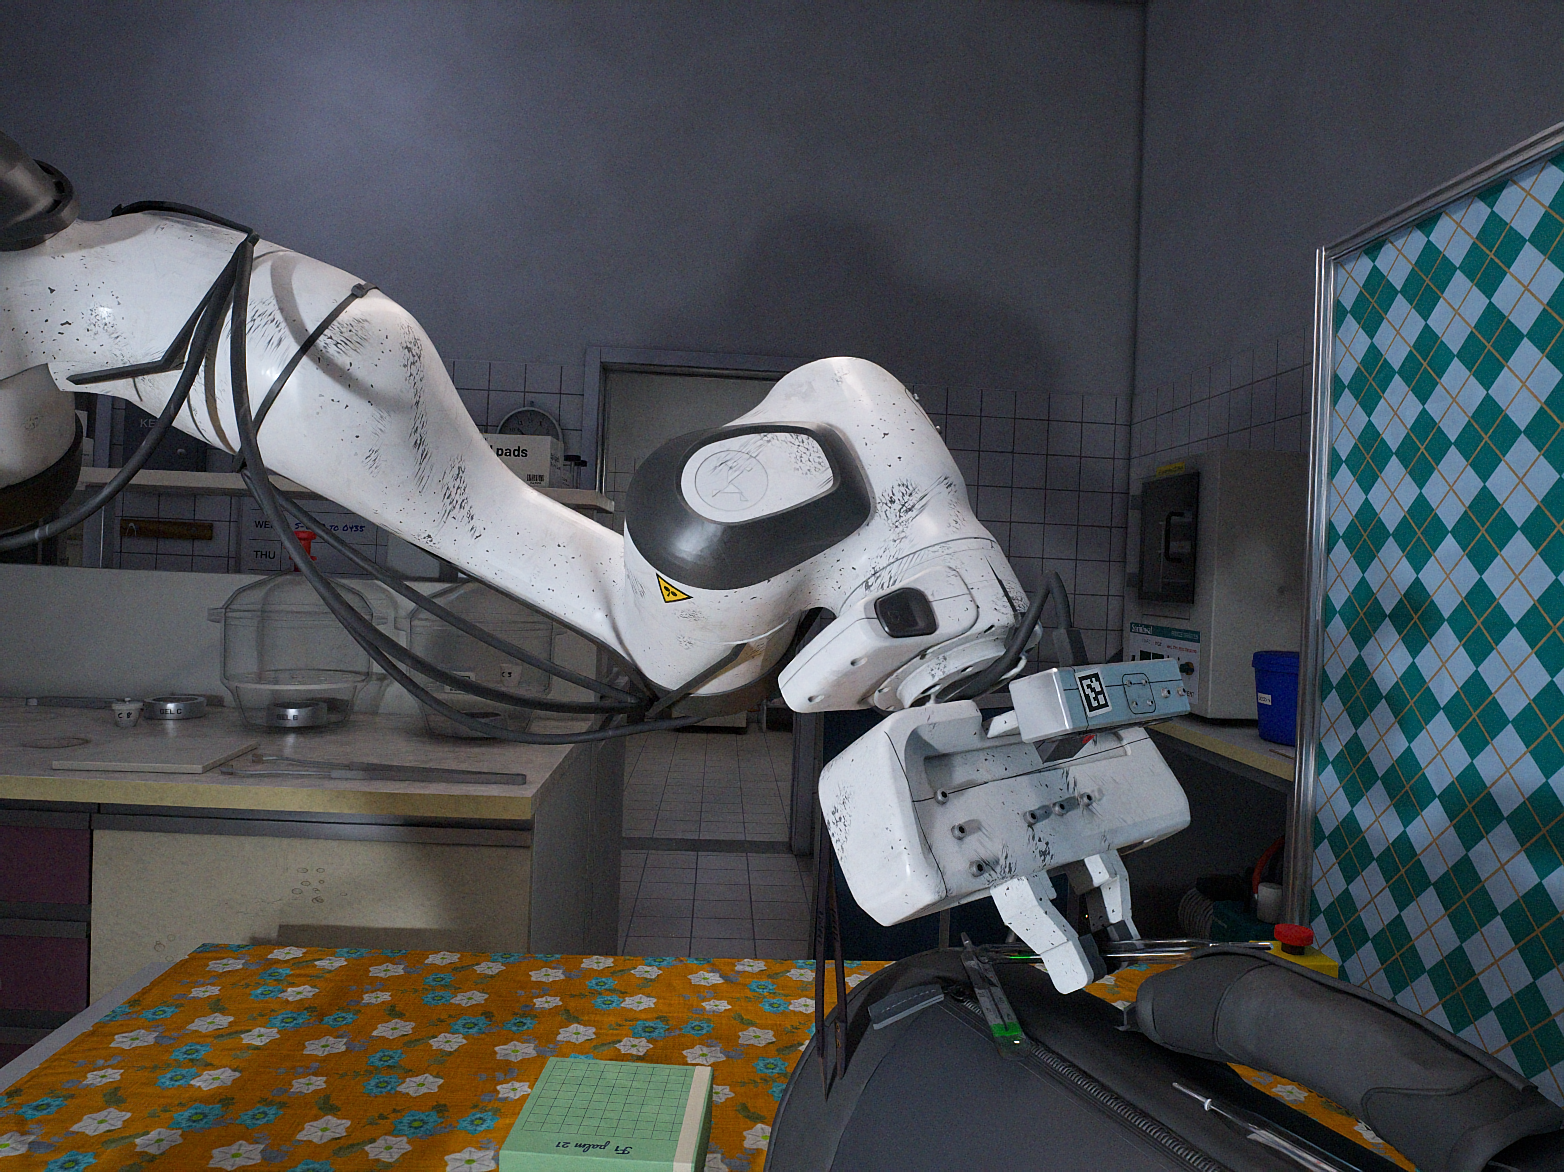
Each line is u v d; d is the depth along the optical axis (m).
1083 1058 0.367
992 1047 0.392
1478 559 0.941
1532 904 0.855
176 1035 0.900
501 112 4.181
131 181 4.089
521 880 1.355
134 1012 0.939
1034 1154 0.337
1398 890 1.029
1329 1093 0.302
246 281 0.446
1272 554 2.259
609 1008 1.010
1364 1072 0.293
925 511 0.472
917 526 0.466
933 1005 0.431
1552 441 0.858
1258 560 2.257
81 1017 0.927
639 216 4.216
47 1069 0.825
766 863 4.099
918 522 0.467
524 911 1.355
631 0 4.213
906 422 0.496
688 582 0.442
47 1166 0.694
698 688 0.528
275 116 4.124
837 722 2.389
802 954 3.137
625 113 4.212
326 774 1.364
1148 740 0.497
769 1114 0.824
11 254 0.432
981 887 0.382
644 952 3.094
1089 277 4.333
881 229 4.278
